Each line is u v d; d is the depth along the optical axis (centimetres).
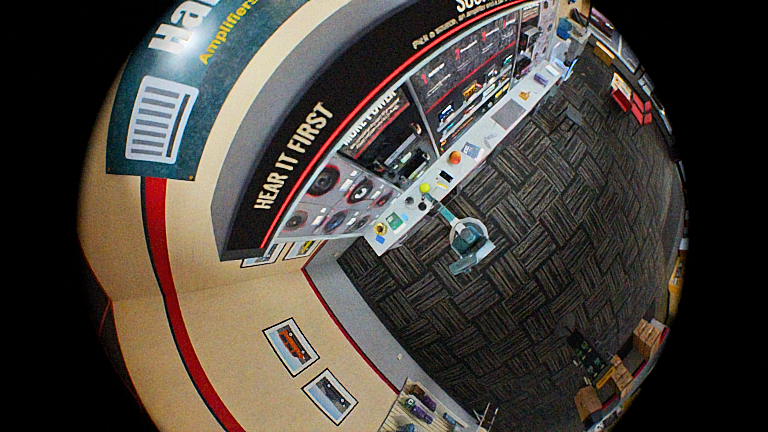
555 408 112.3
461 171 166.9
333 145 64.9
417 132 104.0
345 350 199.7
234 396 66.5
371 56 39.4
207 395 46.8
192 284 98.1
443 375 249.7
